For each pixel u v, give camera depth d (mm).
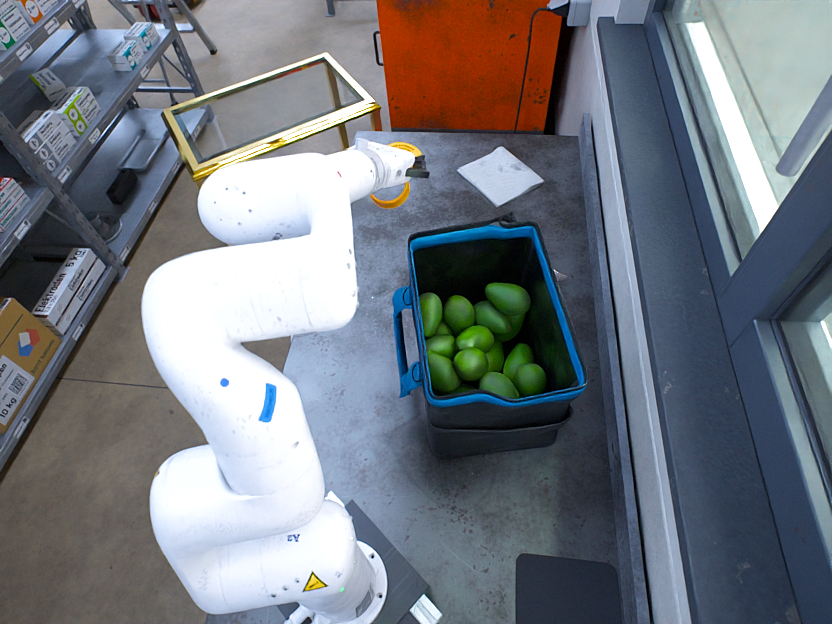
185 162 1798
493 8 1670
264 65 3496
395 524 863
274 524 474
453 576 812
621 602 777
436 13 1704
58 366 2098
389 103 1995
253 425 419
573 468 898
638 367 855
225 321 423
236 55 3599
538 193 1306
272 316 425
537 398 711
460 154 1415
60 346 2120
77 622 1606
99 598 1642
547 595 786
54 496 1845
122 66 2450
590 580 794
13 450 1960
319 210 456
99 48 2619
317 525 538
